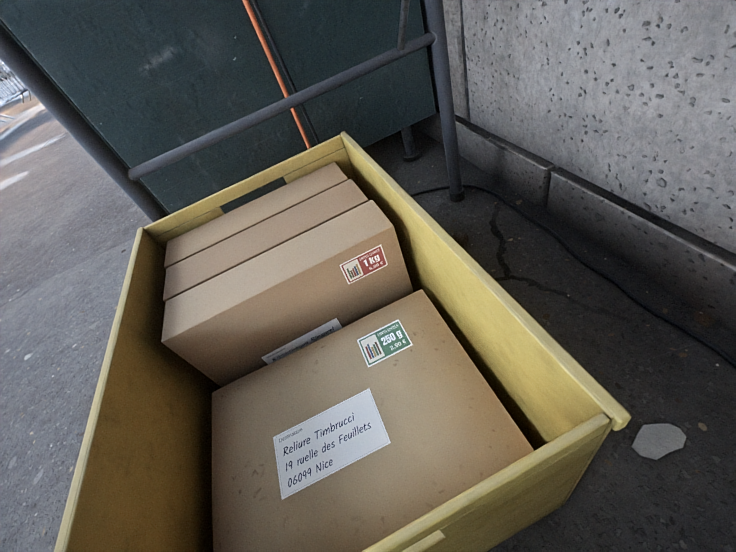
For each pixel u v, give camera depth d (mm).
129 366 312
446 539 192
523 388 261
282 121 632
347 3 561
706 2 281
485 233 583
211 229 457
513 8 463
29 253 1102
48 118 3203
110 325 712
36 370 680
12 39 333
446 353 328
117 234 1008
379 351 343
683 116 334
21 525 462
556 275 488
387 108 690
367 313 422
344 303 396
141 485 263
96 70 498
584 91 421
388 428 290
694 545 279
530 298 475
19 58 337
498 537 279
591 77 404
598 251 495
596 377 383
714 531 281
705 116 318
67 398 602
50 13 449
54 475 501
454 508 157
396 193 344
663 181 383
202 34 518
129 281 374
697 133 330
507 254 539
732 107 297
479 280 242
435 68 502
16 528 461
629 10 335
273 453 304
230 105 586
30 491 494
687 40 303
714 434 322
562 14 402
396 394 308
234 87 573
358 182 528
